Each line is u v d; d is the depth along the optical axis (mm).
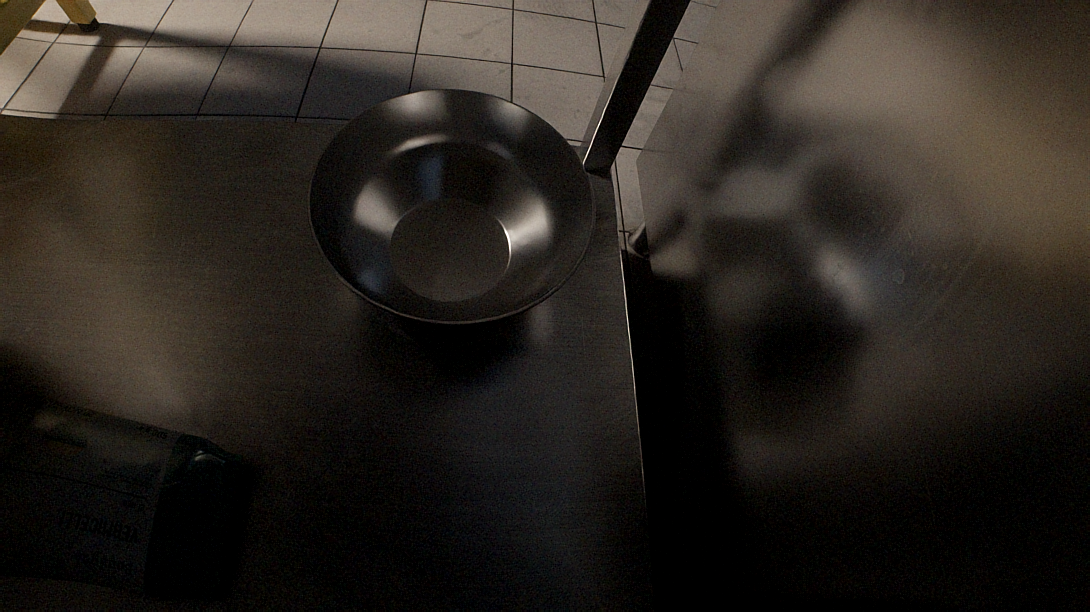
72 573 334
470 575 459
